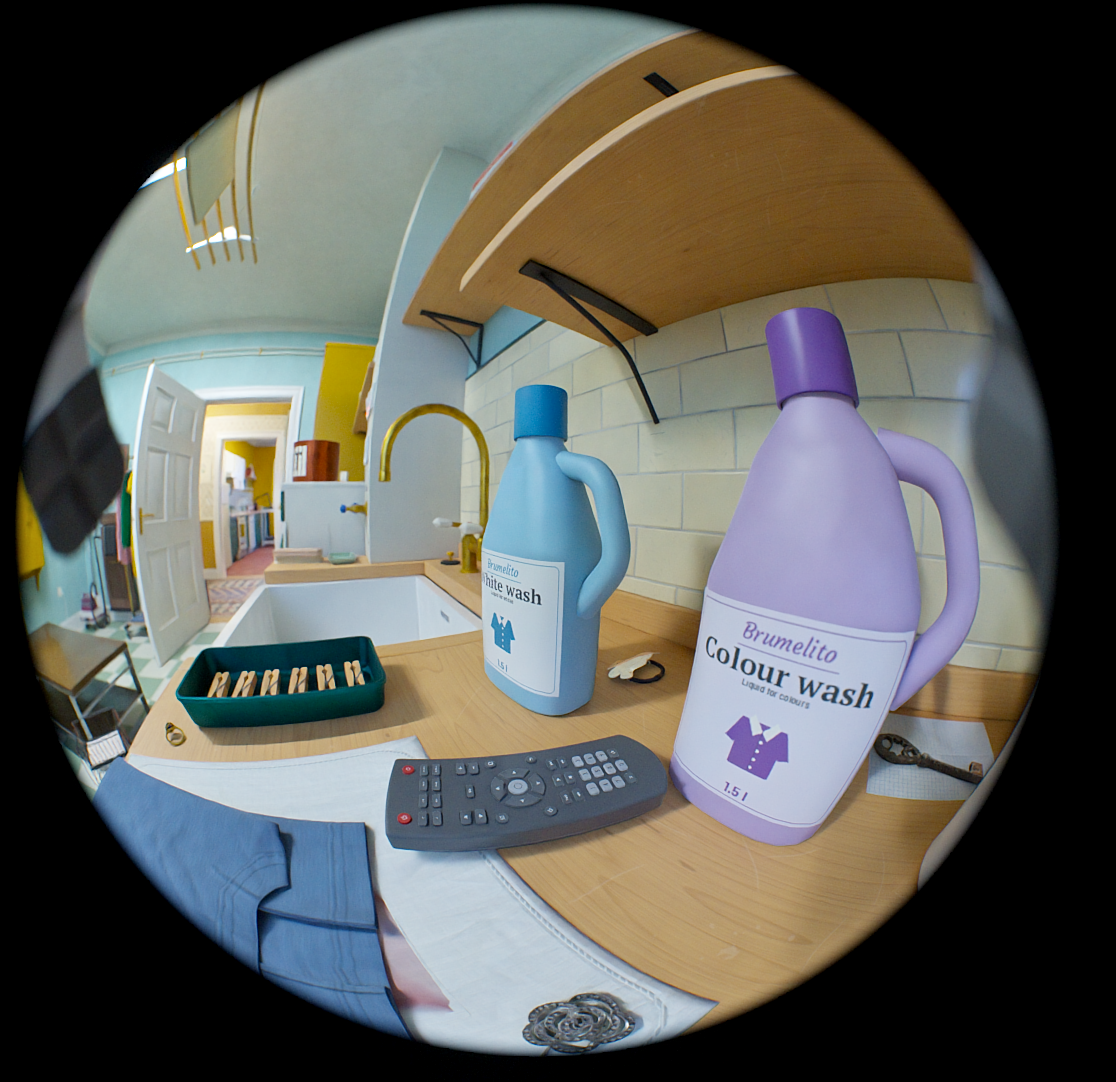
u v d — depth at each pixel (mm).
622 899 77
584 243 235
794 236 142
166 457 1208
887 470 76
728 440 329
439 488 970
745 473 315
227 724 139
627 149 110
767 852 79
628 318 369
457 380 966
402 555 918
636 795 130
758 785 100
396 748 187
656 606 416
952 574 50
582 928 62
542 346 625
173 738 92
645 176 135
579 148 250
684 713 162
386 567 871
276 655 244
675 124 73
